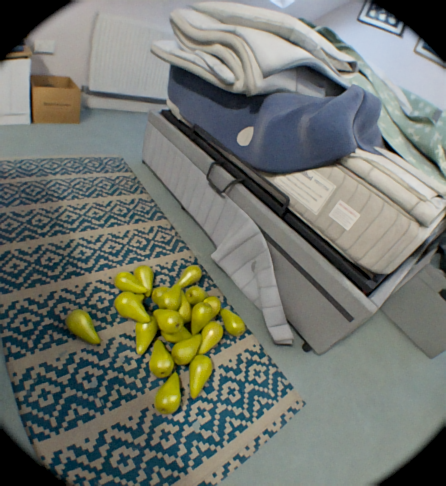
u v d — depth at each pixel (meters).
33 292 0.716
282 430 0.662
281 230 0.854
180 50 0.988
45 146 1.324
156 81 2.076
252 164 0.913
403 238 0.622
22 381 0.539
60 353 0.624
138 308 0.686
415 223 0.608
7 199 0.943
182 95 1.150
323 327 0.807
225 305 0.929
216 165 1.049
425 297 1.053
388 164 0.740
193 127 1.110
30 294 0.708
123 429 0.548
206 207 1.131
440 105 1.797
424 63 1.775
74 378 0.591
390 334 1.113
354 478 0.597
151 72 1.995
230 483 0.528
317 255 0.787
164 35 1.836
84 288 0.788
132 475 0.481
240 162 0.985
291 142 0.790
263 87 0.790
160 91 2.163
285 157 0.812
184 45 0.956
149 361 0.661
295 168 0.800
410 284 1.095
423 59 1.767
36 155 1.234
